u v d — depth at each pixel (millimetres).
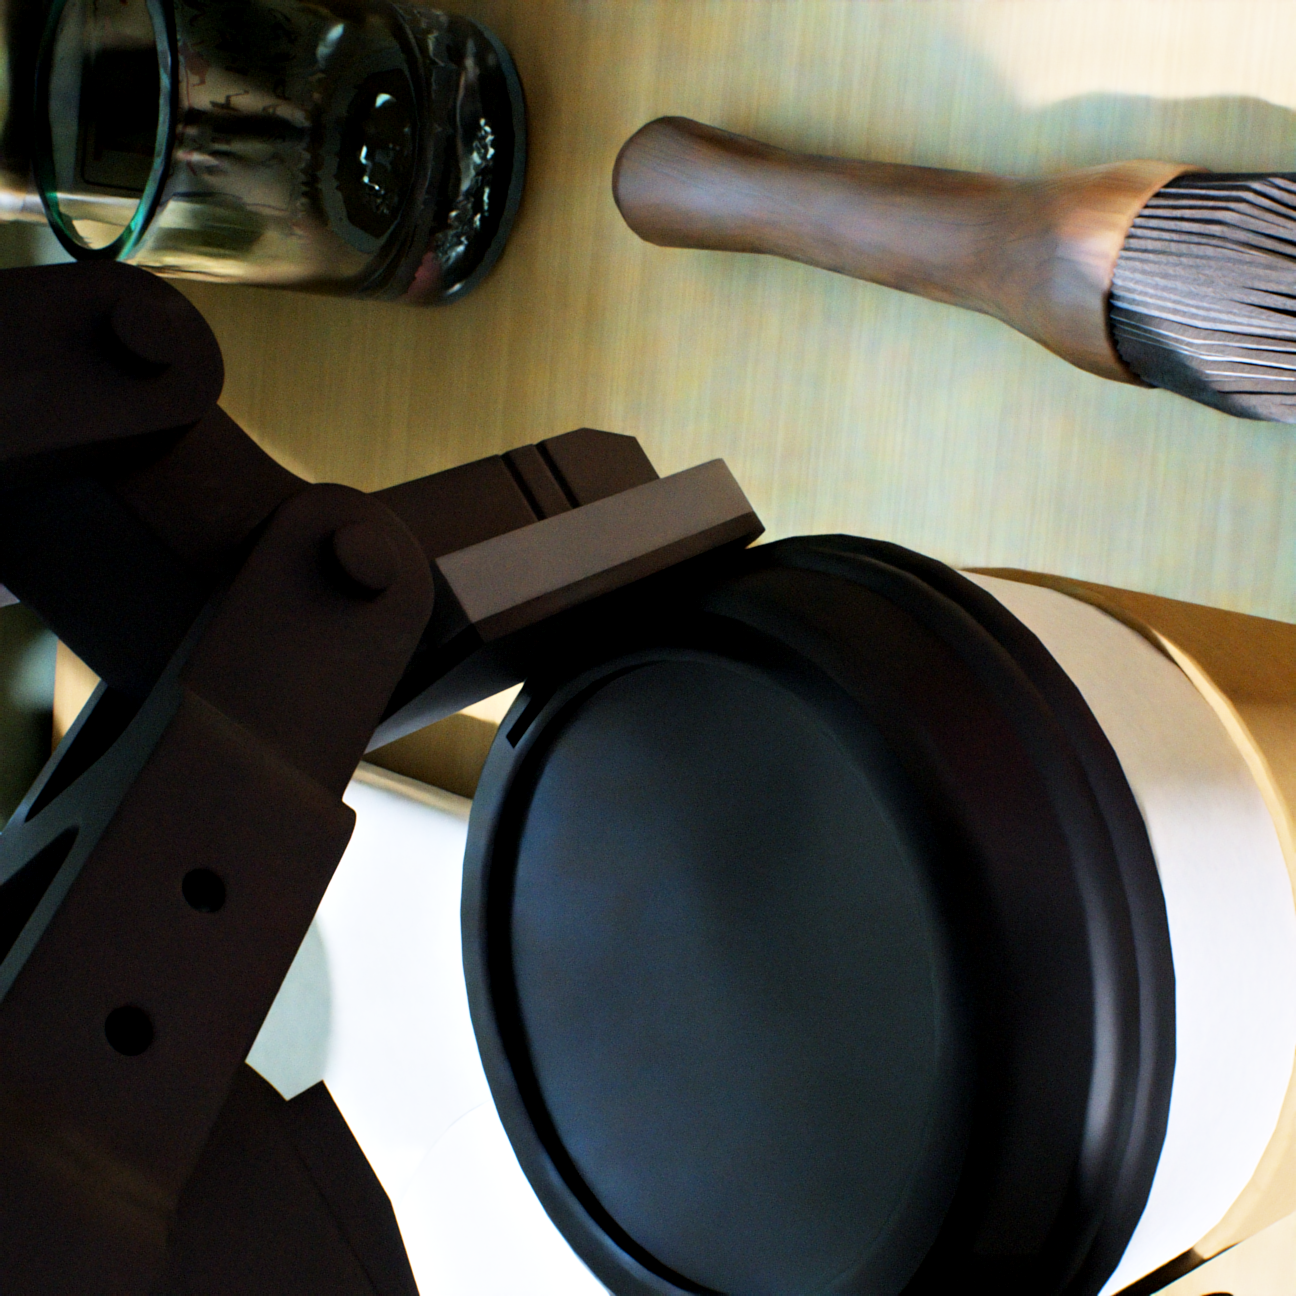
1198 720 155
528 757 165
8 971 100
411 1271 112
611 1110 163
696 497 159
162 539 128
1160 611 169
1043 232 232
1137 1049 136
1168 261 218
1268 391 214
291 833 112
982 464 270
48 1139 94
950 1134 135
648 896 158
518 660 154
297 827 112
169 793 108
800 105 295
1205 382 219
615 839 161
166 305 130
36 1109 95
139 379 126
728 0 306
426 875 326
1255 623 182
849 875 143
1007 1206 135
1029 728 140
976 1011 133
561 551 146
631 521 152
